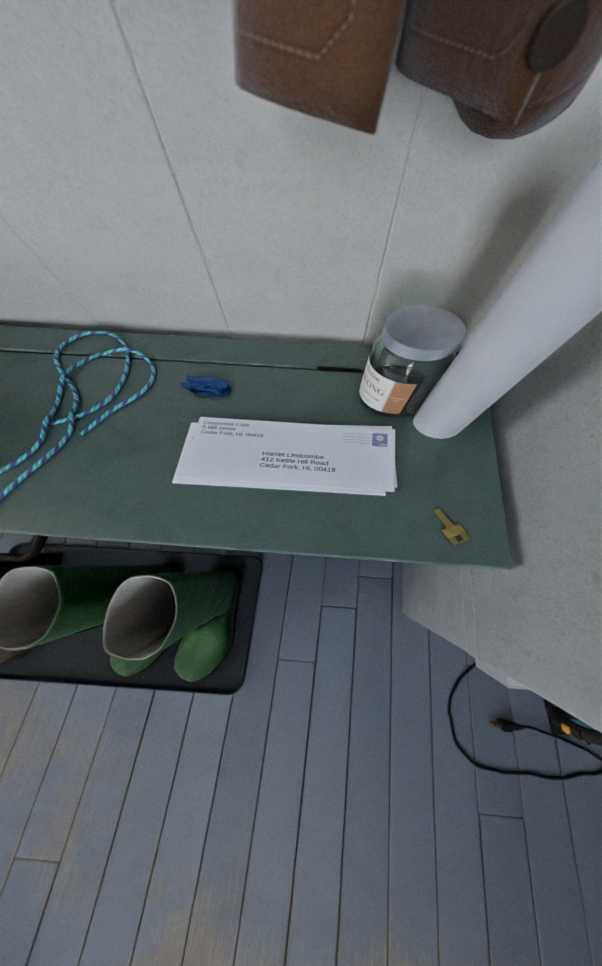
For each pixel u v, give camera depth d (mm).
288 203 276
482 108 143
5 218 308
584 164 235
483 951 479
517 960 476
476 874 513
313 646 651
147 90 214
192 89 212
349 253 317
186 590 383
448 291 352
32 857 519
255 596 674
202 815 542
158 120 229
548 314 178
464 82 143
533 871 516
